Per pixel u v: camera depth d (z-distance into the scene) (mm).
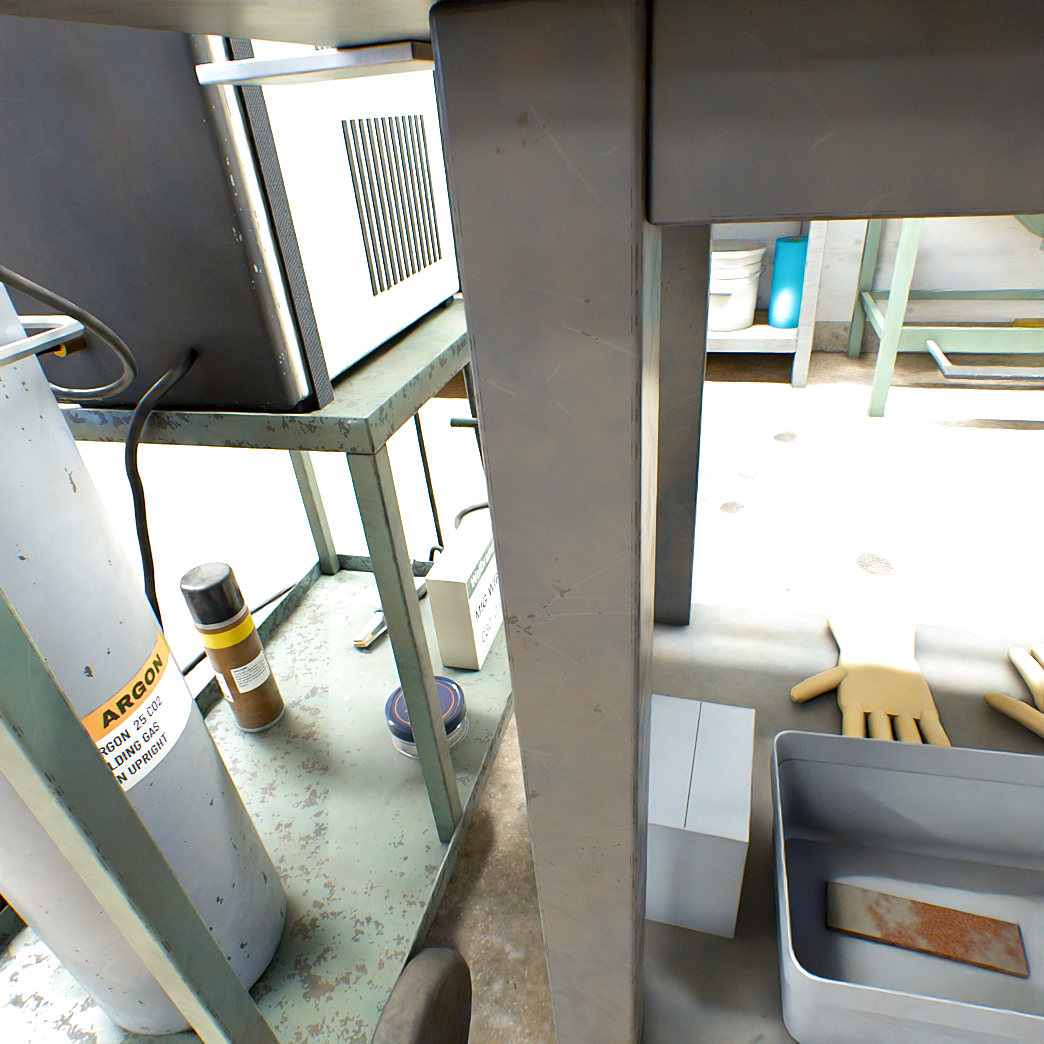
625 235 170
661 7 148
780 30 145
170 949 345
